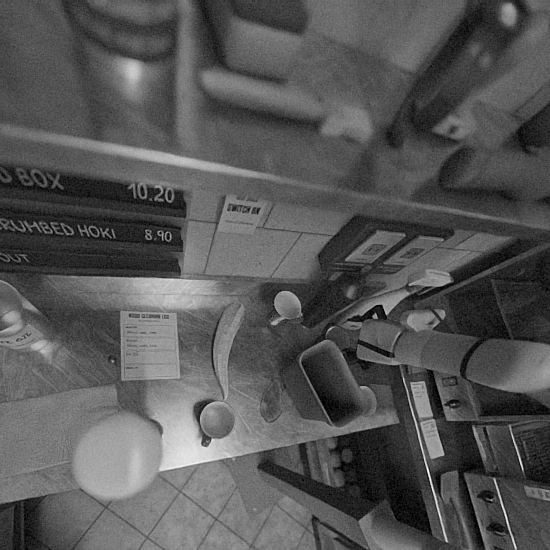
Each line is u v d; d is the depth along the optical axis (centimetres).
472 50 15.0
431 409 80.3
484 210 24.5
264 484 149.3
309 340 71.5
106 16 12.7
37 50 13.6
